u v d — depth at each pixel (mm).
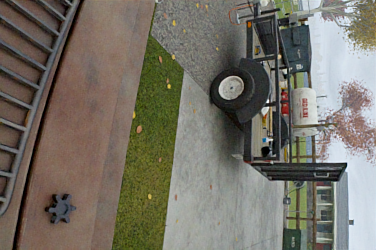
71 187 401
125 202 1575
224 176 3174
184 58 2386
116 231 1486
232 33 3858
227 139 3341
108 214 871
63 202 372
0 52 307
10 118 319
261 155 3144
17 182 322
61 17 383
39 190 350
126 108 989
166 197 1992
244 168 4004
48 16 373
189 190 2335
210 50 2987
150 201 1806
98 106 463
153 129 1887
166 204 1986
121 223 1530
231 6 3931
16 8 325
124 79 986
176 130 2185
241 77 2731
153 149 1874
